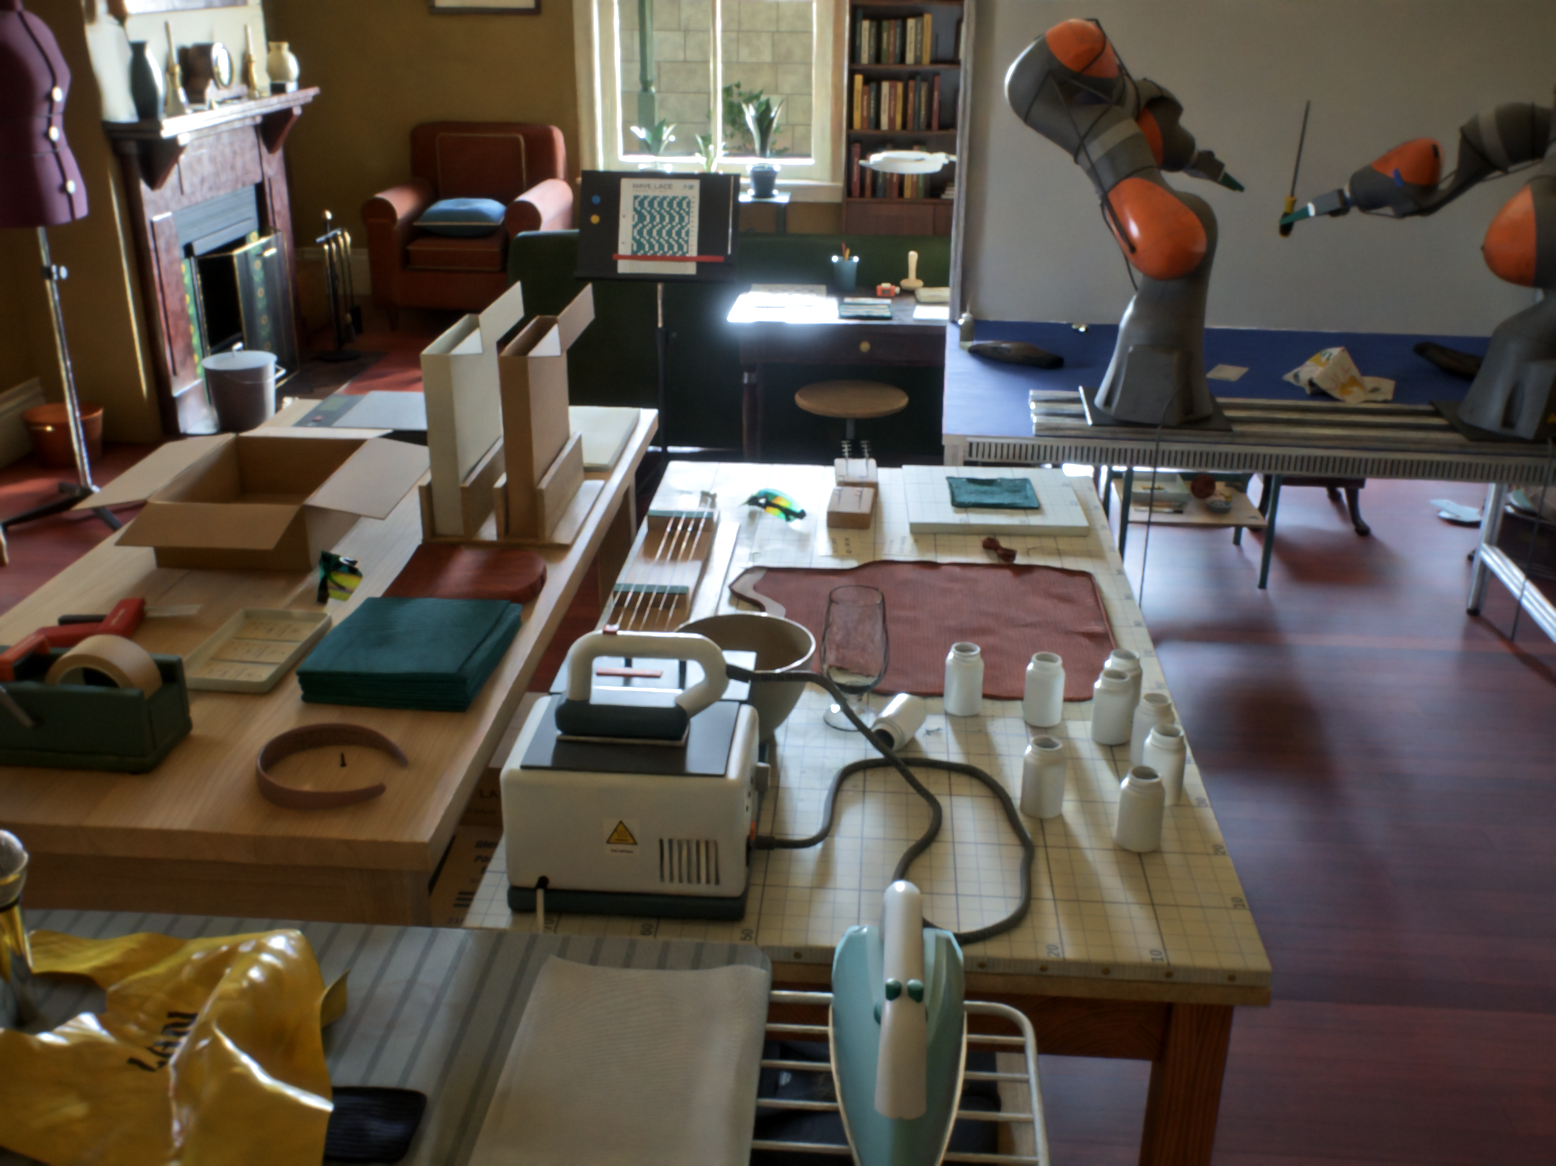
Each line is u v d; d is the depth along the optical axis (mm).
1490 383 3046
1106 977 1461
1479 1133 2356
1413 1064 2502
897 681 1993
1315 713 3662
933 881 1577
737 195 4452
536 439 2156
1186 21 3753
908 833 1662
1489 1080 2467
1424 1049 2536
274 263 6185
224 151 5971
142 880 1562
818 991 1525
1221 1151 2315
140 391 5510
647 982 1283
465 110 7624
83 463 4810
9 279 5326
